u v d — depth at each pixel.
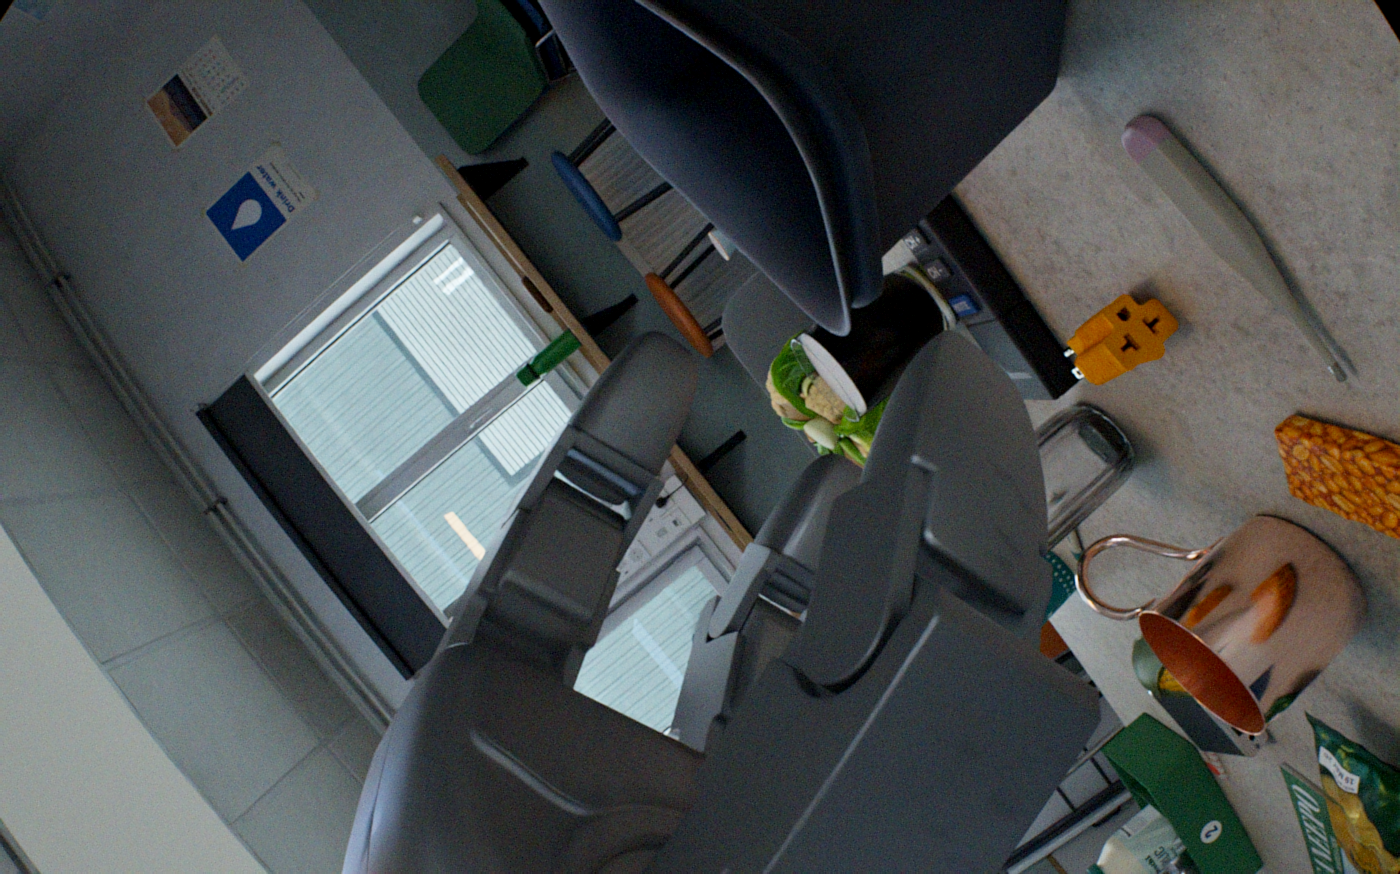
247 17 2.578
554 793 0.094
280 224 2.626
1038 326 0.421
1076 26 0.247
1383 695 0.333
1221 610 0.320
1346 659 0.351
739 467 2.710
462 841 0.081
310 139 2.612
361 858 0.089
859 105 0.205
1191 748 0.691
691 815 0.081
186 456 2.667
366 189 2.628
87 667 1.750
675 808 0.106
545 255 2.654
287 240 2.631
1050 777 0.070
